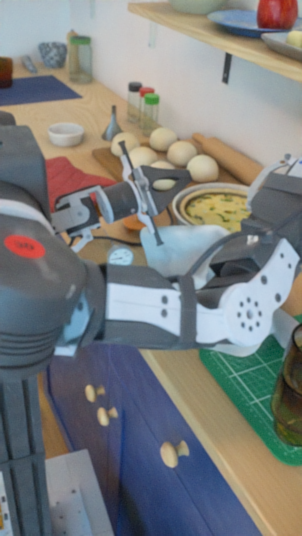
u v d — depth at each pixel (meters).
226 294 0.483
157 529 0.957
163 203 0.837
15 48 2.110
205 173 1.161
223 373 0.715
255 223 0.548
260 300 0.498
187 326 0.450
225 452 0.615
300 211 0.511
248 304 0.489
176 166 1.250
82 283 0.388
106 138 1.459
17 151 0.470
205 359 0.736
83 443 1.375
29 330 0.365
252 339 0.486
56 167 1.228
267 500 0.567
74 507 0.982
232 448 0.620
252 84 1.195
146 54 1.619
